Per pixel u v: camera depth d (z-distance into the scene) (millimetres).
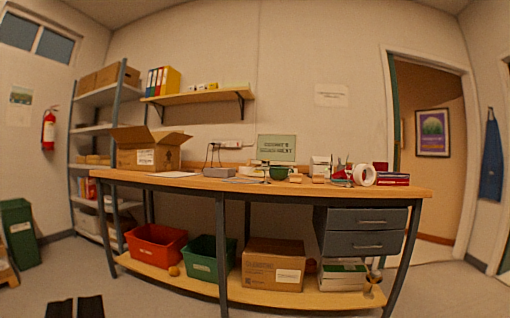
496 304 466
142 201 1765
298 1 1406
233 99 1514
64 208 1468
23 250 704
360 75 1358
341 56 1377
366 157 1385
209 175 1002
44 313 465
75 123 1599
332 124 1422
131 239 1199
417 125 1996
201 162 1582
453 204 1574
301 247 1173
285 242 1256
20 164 928
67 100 1434
